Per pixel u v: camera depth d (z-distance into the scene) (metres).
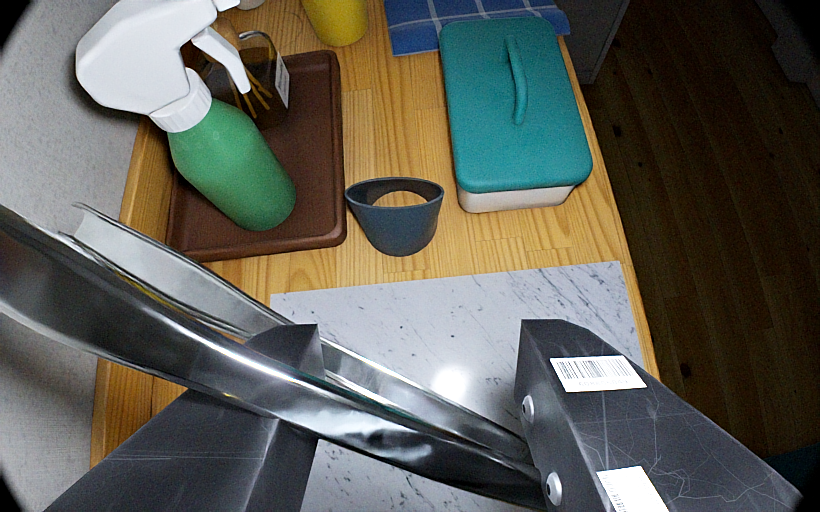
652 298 1.077
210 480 0.058
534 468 0.083
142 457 0.062
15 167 0.204
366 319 0.303
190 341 0.066
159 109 0.205
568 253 0.309
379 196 0.334
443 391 0.282
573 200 0.324
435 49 0.380
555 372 0.080
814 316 1.016
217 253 0.309
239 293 0.119
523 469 0.081
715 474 0.055
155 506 0.053
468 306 0.300
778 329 1.016
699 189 1.172
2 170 0.194
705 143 1.223
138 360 0.064
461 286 0.306
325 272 0.319
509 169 0.273
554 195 0.299
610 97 1.304
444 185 0.337
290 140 0.356
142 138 0.317
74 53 0.251
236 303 0.121
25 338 0.204
